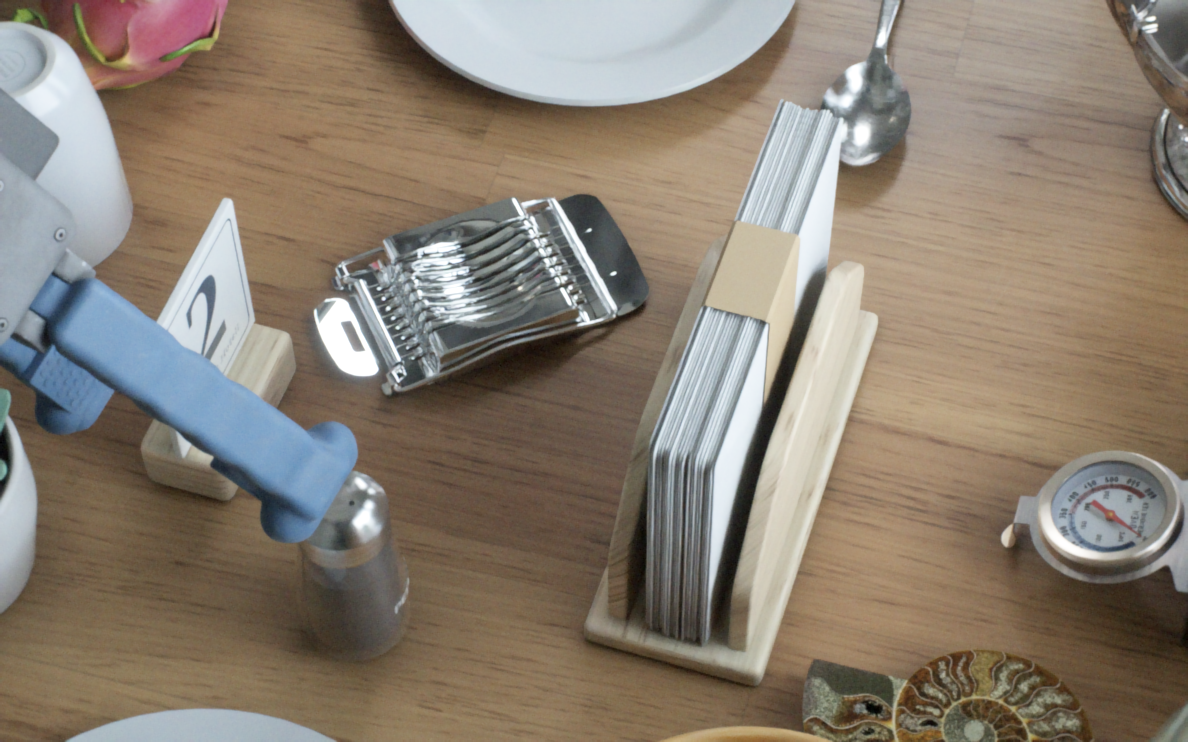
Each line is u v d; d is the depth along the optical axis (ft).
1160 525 3.031
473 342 3.307
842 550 3.178
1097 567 3.030
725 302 2.868
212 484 3.189
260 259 3.461
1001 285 3.429
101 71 3.530
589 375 3.342
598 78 3.587
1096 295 3.418
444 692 3.059
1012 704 2.998
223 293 3.149
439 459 3.263
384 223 3.498
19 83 3.242
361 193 3.531
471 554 3.176
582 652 3.092
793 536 3.148
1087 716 2.988
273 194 3.531
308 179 3.547
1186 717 2.430
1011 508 3.214
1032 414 3.301
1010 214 3.504
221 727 2.968
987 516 3.207
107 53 3.507
